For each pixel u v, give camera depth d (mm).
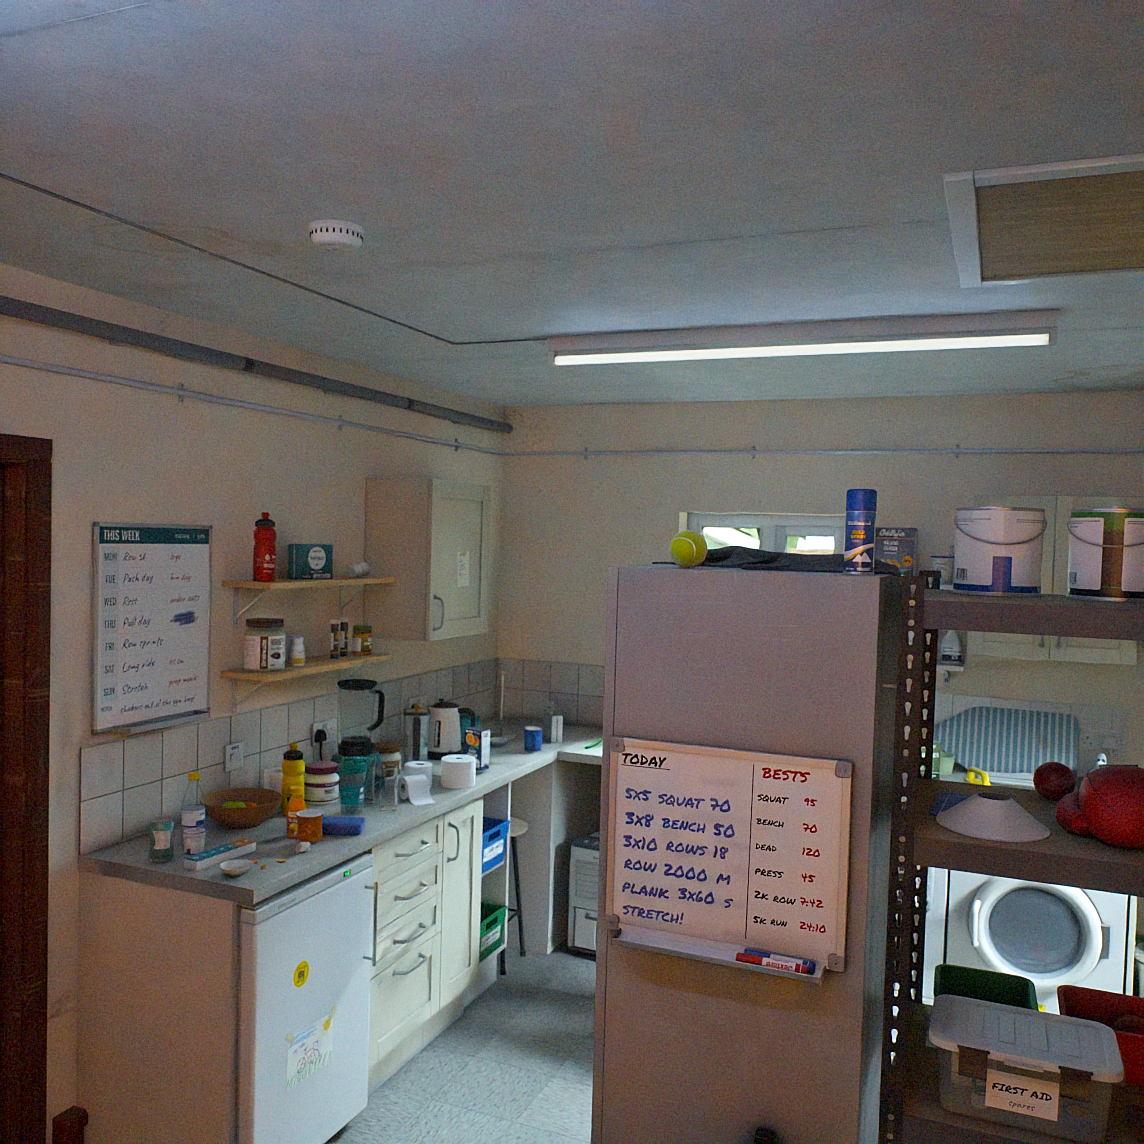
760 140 1665
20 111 1632
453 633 4212
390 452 4289
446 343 3532
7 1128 2780
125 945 2839
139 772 3086
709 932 1692
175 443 3177
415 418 4460
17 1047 2758
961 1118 1655
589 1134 3177
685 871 1705
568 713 5128
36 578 2720
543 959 4478
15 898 2746
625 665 1748
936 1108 1683
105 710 2955
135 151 1793
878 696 1631
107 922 2863
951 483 4414
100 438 2913
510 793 4208
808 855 1626
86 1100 2911
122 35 1368
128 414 3002
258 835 3131
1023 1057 1599
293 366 3685
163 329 3113
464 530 4278
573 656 5119
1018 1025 1709
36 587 2721
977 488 4374
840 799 1604
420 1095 3370
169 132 1703
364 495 4128
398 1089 3403
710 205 1996
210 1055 2731
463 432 4859
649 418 4934
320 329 3347
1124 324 2939
